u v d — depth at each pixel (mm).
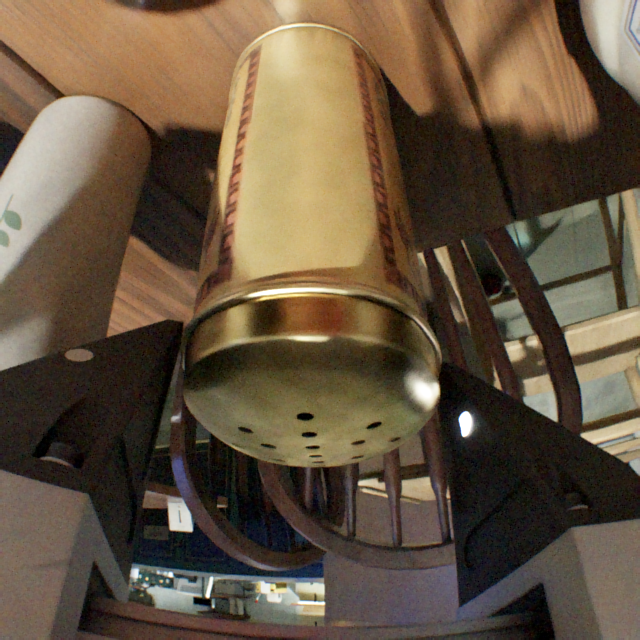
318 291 75
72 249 118
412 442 1331
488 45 131
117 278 141
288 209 86
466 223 215
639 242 712
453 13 121
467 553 85
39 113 144
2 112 142
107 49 128
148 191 191
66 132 131
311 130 98
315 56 115
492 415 93
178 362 1086
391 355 77
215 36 129
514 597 64
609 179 183
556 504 64
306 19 126
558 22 118
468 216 211
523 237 1397
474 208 206
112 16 117
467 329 1564
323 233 83
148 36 126
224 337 76
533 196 197
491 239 635
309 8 122
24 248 108
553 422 95
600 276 1591
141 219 207
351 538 592
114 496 63
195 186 191
